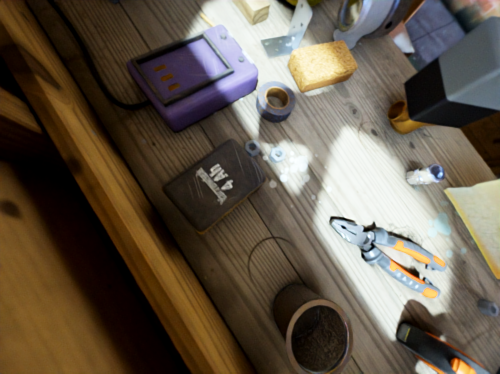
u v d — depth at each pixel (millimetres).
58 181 185
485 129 1323
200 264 216
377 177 285
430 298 263
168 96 203
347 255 252
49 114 142
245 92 254
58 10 214
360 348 232
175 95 197
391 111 295
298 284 229
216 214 180
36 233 132
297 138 272
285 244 239
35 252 124
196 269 214
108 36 247
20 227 124
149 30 260
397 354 240
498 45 173
